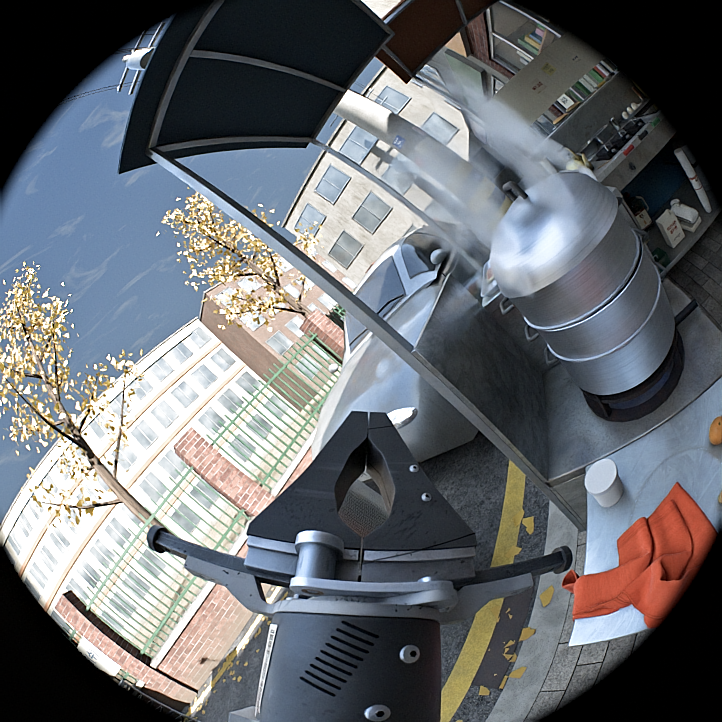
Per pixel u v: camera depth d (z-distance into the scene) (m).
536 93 0.799
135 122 0.332
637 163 0.490
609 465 0.352
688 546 0.109
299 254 0.500
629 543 0.239
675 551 0.132
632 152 0.473
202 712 0.666
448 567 0.079
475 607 0.067
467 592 0.073
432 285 2.233
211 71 0.363
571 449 0.550
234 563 0.082
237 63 0.393
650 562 0.171
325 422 2.440
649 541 0.193
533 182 6.824
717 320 0.404
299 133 0.958
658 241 0.762
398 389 1.609
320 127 0.994
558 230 0.327
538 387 0.783
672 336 0.303
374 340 2.624
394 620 0.053
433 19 0.527
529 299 0.451
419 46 0.763
